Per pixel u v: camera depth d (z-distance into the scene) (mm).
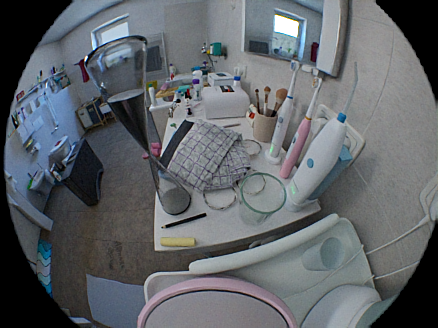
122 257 694
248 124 509
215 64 1472
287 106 256
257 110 400
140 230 882
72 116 1570
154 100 1057
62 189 1006
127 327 262
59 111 1156
